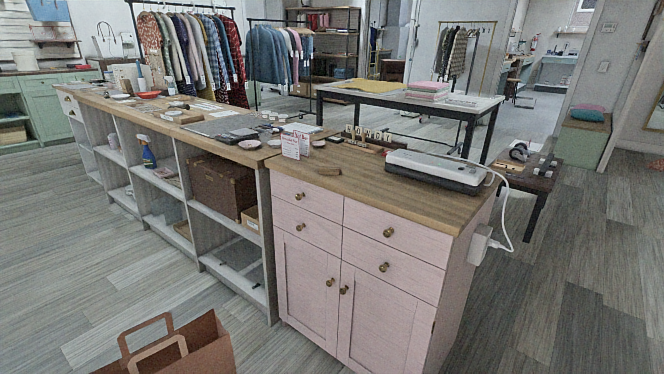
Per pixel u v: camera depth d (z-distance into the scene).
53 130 3.923
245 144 1.360
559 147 3.737
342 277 1.181
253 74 4.176
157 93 2.203
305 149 1.223
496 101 2.529
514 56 7.186
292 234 1.289
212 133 1.494
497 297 1.840
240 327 1.619
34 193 2.861
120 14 4.472
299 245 1.280
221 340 1.121
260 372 1.409
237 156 1.281
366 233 1.034
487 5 4.759
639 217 2.693
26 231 2.333
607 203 2.909
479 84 5.175
